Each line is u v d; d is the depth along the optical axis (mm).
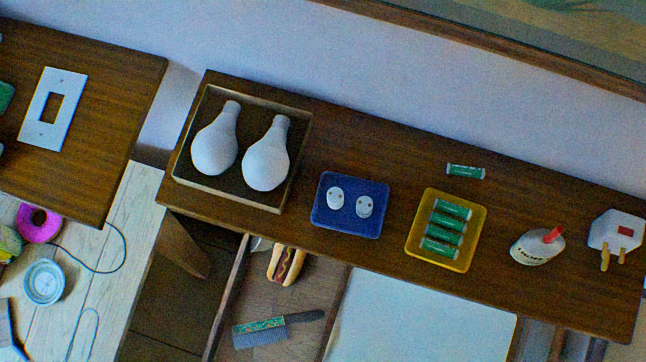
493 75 757
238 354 1412
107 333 1347
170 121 1298
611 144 814
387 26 732
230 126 930
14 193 948
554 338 1384
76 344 1340
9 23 1026
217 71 996
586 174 924
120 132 970
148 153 1590
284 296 1444
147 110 988
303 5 744
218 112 974
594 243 892
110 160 959
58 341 1342
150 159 1640
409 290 1441
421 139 961
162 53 992
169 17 870
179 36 918
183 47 949
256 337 1414
